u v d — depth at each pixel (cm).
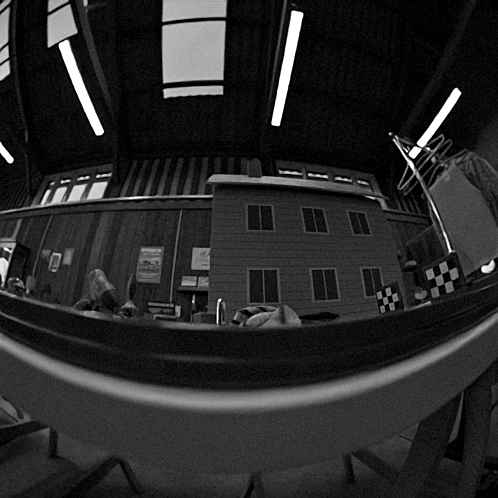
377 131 327.2
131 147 339.3
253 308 36.8
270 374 6.3
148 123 325.2
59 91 237.1
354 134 339.9
